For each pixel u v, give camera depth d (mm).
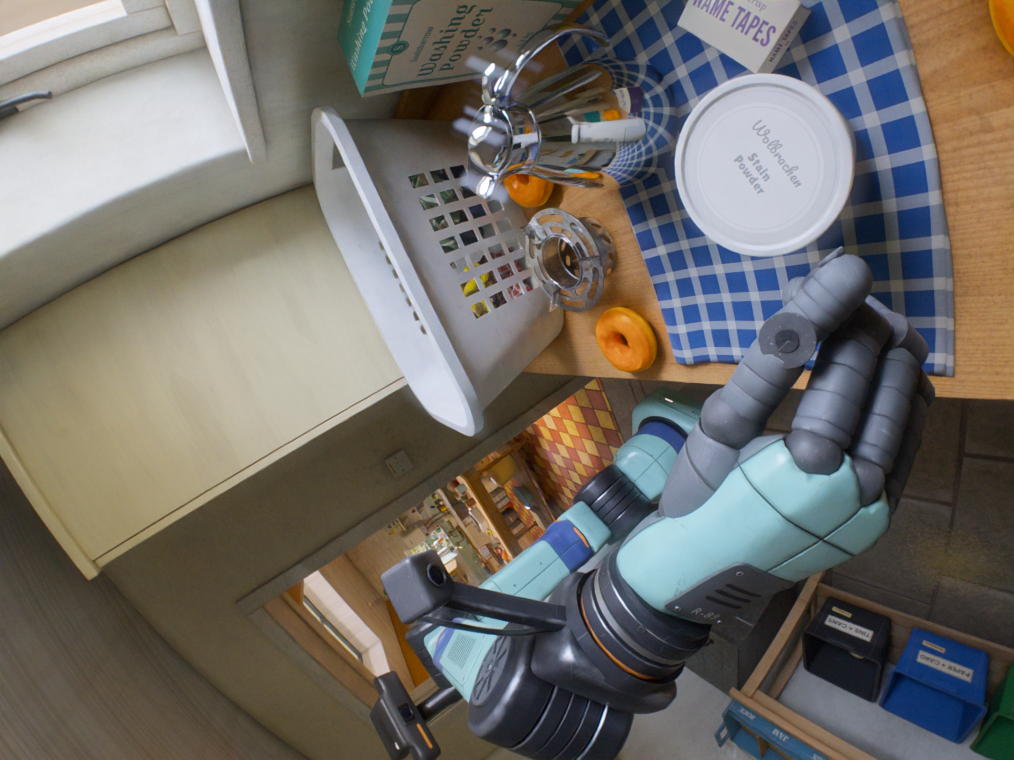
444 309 488
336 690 1205
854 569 1274
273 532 1149
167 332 592
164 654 868
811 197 172
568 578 180
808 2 183
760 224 202
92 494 505
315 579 3433
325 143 508
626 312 490
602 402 2326
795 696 1260
